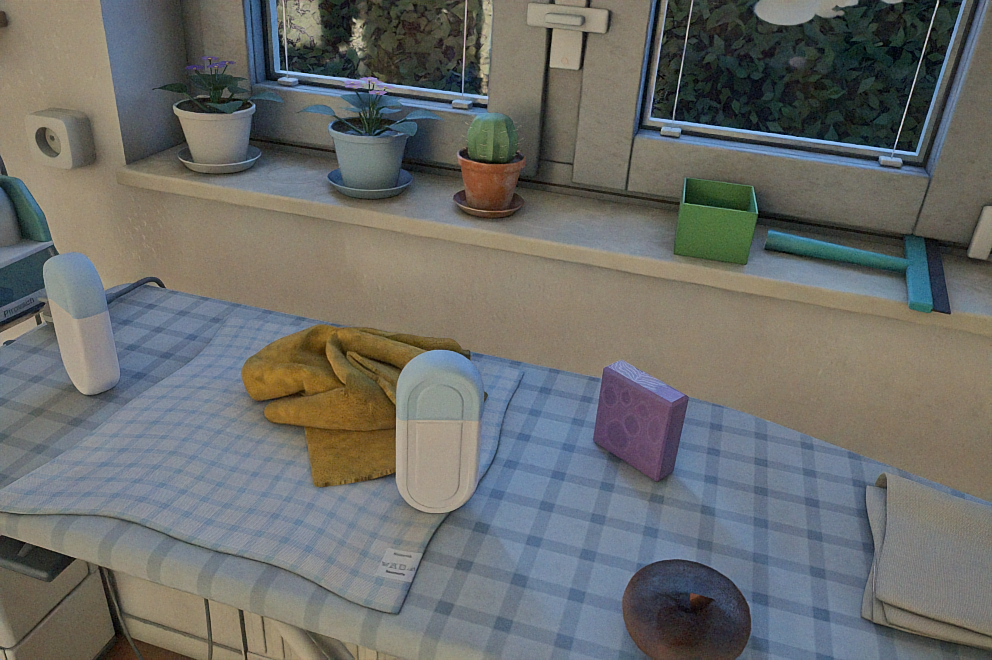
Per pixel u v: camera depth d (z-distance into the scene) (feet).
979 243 2.920
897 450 2.959
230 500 2.010
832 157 3.057
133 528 1.908
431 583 1.816
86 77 3.265
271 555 1.850
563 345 3.175
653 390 2.123
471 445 1.916
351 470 2.126
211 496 2.018
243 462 2.148
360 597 1.756
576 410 2.483
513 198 3.222
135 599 4.858
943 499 2.082
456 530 1.975
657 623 1.737
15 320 2.806
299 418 2.248
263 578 1.796
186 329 2.779
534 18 3.019
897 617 1.770
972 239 2.936
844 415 2.959
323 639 2.803
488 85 3.240
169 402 2.369
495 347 3.273
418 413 1.860
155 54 3.448
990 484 2.911
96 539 1.876
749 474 2.249
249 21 3.444
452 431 1.892
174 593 4.709
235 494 2.032
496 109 3.268
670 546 1.971
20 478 2.027
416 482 1.958
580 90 3.193
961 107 2.775
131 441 2.194
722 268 2.783
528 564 1.888
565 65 3.109
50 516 1.924
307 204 3.132
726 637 1.726
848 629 1.769
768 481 2.226
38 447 2.154
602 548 1.951
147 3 3.341
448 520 2.005
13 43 3.295
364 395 2.197
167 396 2.395
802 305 2.818
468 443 1.917
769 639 1.732
